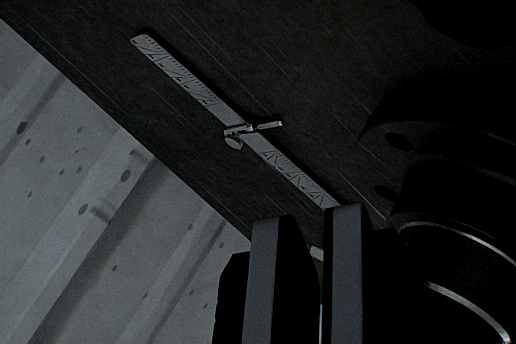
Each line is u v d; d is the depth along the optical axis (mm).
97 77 551
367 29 363
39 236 623
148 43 468
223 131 521
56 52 551
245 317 158
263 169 537
